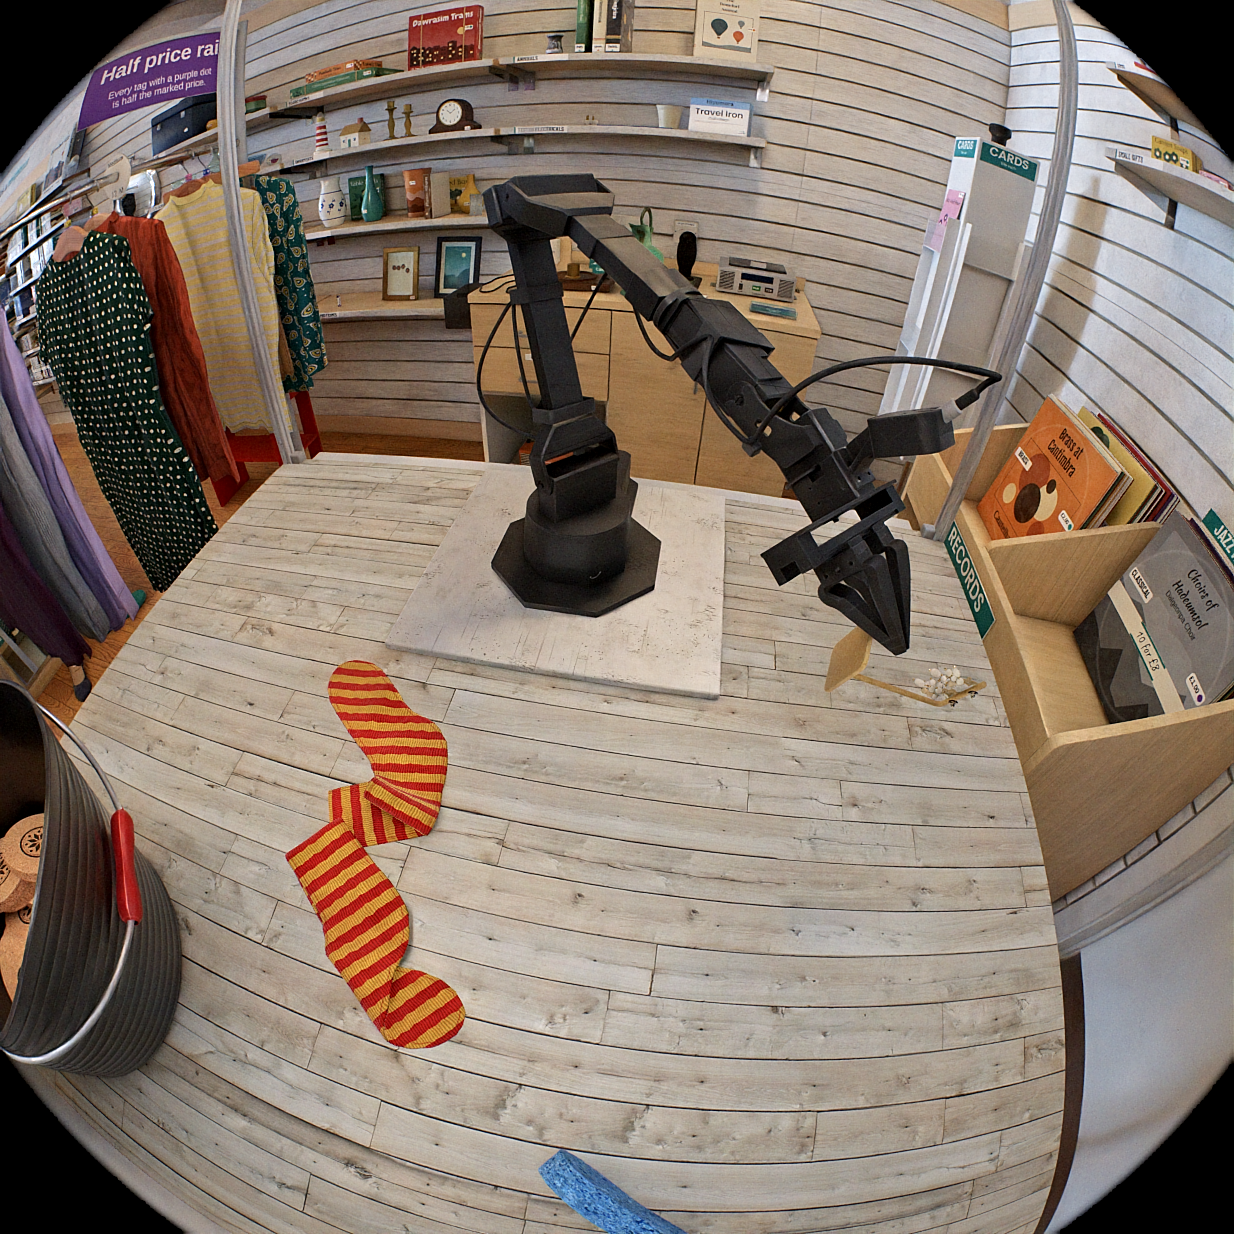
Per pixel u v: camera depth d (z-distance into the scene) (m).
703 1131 0.308
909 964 0.399
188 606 0.652
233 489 2.263
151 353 0.744
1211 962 0.472
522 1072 0.338
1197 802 0.595
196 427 0.937
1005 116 1.189
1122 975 0.709
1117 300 0.872
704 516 0.812
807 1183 0.269
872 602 0.407
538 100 1.517
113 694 0.538
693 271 1.906
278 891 0.417
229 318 1.047
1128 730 0.522
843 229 1.689
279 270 1.070
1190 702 0.559
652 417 1.803
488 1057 0.344
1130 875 0.716
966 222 0.978
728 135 1.368
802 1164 0.282
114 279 0.627
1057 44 0.672
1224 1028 0.323
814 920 0.433
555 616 0.659
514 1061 0.344
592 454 0.647
